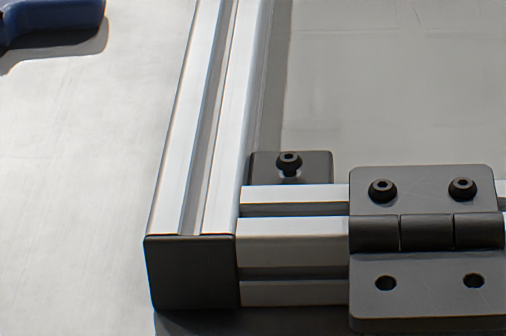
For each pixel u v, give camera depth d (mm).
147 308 398
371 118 495
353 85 516
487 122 492
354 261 365
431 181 399
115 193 452
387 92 512
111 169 465
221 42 507
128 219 439
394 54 538
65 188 454
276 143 480
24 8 546
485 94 510
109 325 391
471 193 391
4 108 501
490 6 575
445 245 370
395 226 370
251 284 392
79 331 388
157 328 390
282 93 511
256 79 472
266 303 396
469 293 353
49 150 475
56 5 547
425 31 555
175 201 400
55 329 389
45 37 552
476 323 346
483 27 558
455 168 405
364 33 554
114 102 505
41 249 424
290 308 399
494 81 519
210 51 483
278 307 399
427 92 511
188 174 413
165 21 564
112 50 542
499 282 357
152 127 489
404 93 511
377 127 489
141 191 453
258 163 432
